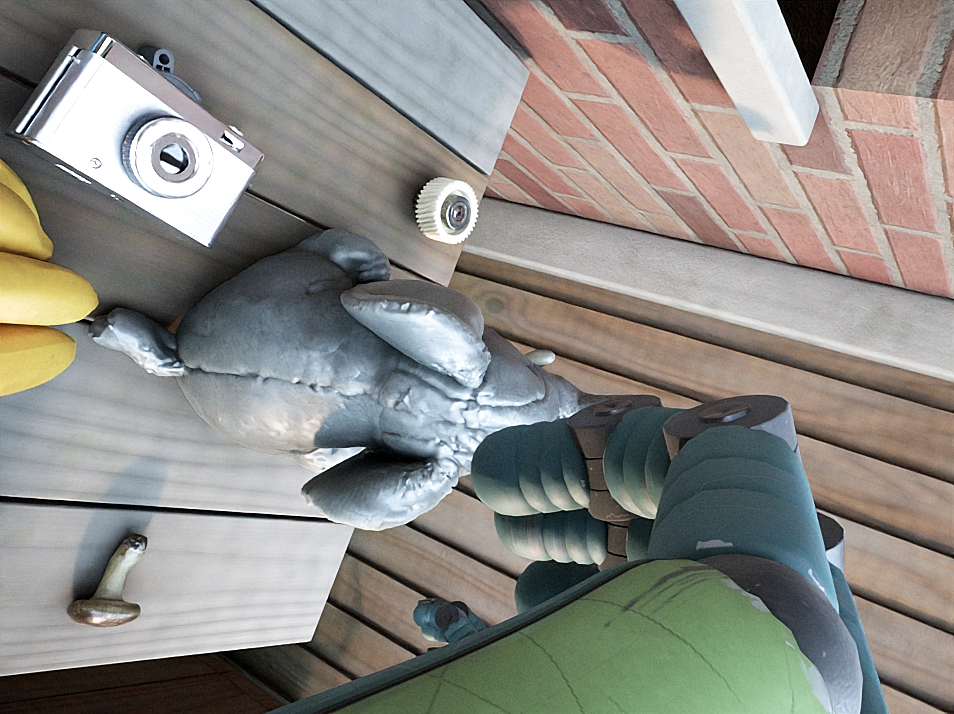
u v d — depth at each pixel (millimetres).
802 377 1119
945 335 1022
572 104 836
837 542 96
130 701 1123
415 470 477
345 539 696
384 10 587
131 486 517
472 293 1399
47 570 485
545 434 101
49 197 434
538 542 120
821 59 623
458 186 640
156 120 413
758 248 1120
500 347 514
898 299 1057
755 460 69
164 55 454
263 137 532
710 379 1181
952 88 574
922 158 676
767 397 87
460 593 1271
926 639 980
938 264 922
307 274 514
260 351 472
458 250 722
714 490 63
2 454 447
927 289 1031
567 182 1133
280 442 502
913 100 590
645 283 1220
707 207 1018
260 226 547
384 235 643
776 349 1152
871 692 70
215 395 483
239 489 589
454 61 659
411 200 658
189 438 543
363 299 446
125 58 404
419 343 450
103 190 428
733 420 82
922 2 599
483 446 104
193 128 431
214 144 455
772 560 52
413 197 659
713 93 695
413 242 672
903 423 1052
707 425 82
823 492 1077
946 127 612
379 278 579
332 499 467
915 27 597
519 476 101
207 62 487
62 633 503
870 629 1010
